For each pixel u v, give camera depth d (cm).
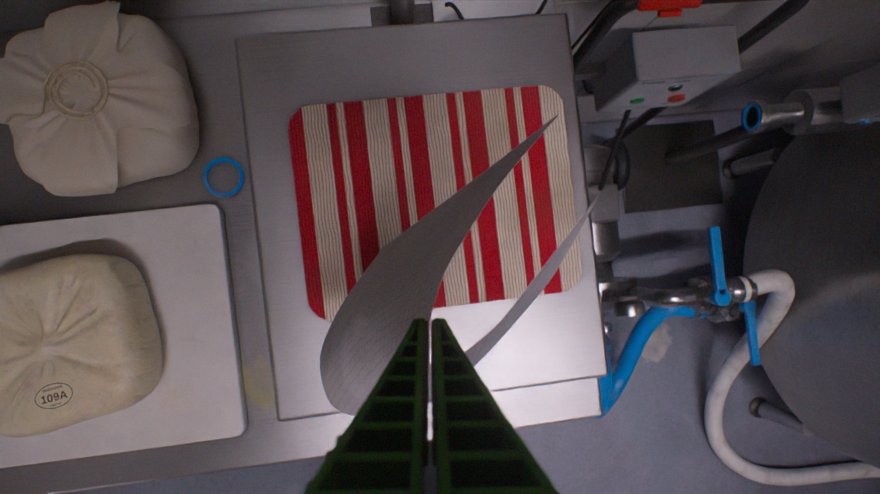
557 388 68.7
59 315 54.6
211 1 62.0
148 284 62.3
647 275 161.6
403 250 31.6
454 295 58.3
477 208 22.1
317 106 57.2
